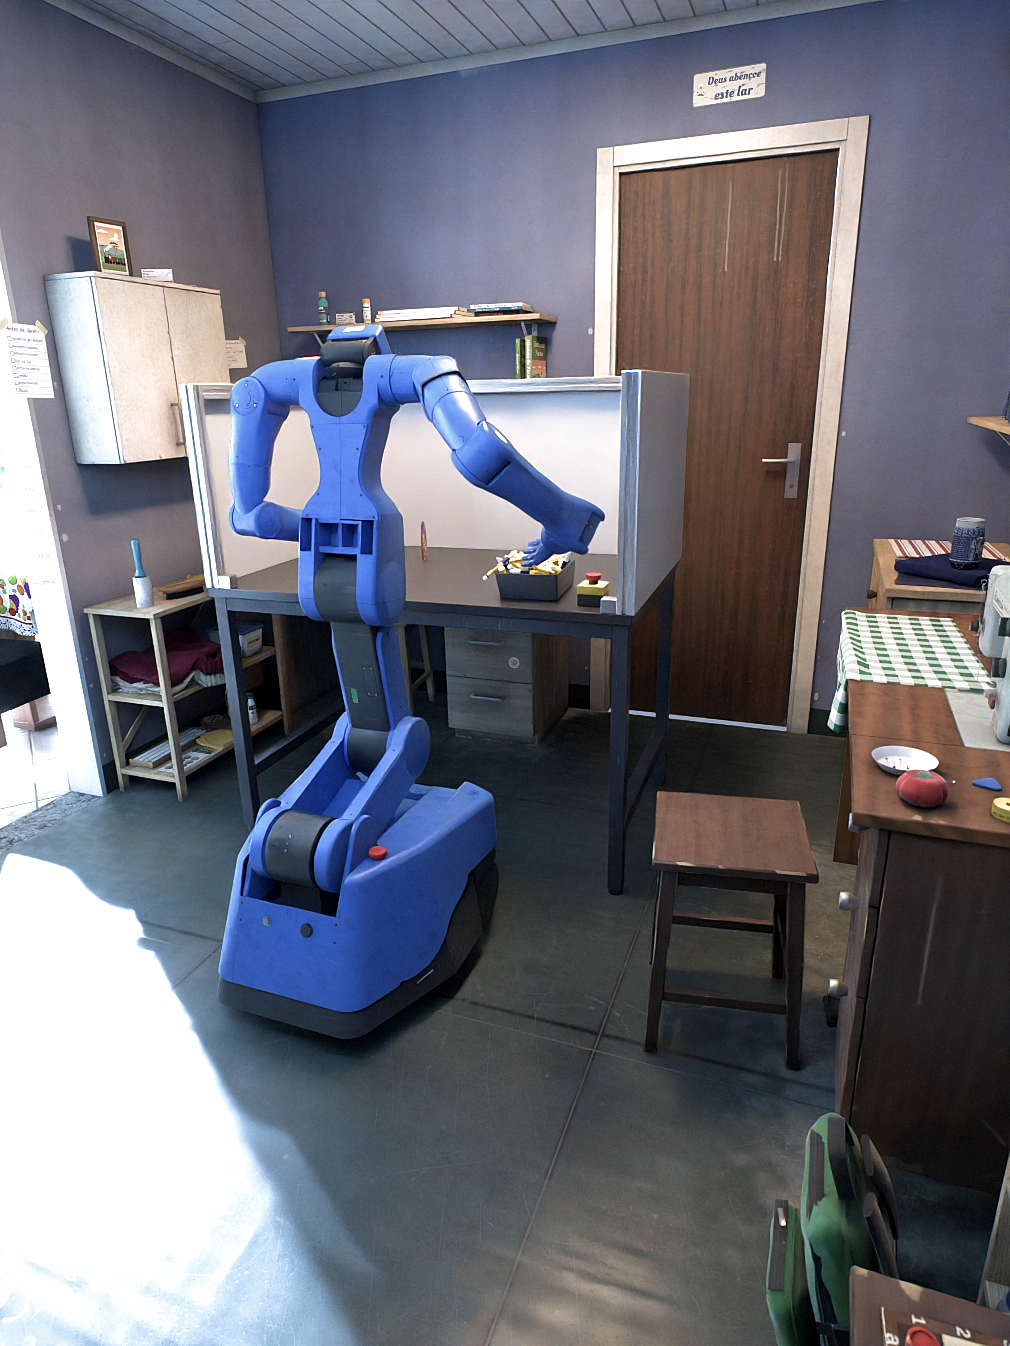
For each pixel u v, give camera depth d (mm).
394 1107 1654
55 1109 1667
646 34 2849
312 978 1769
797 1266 1209
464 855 2001
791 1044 1704
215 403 2429
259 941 1817
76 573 2786
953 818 1159
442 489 2962
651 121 2926
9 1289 1331
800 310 2963
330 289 3526
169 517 3158
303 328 3390
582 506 1688
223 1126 1620
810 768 3078
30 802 2951
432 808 2035
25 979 2045
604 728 3484
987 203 2667
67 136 2603
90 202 2703
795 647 3300
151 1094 1698
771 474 3161
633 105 2930
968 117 2619
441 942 1904
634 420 1915
